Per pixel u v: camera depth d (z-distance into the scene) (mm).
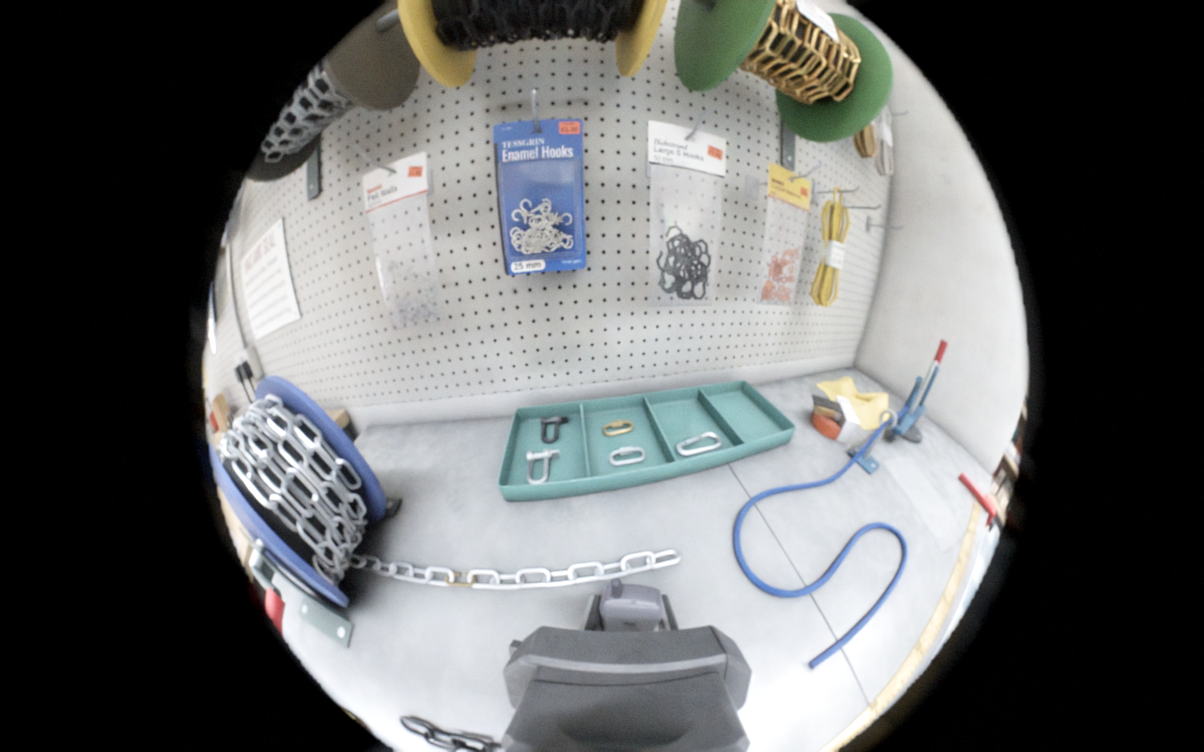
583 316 386
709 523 251
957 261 201
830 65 88
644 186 308
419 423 401
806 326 497
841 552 178
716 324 443
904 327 416
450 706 72
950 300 250
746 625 146
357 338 300
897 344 446
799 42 83
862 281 473
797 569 180
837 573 160
